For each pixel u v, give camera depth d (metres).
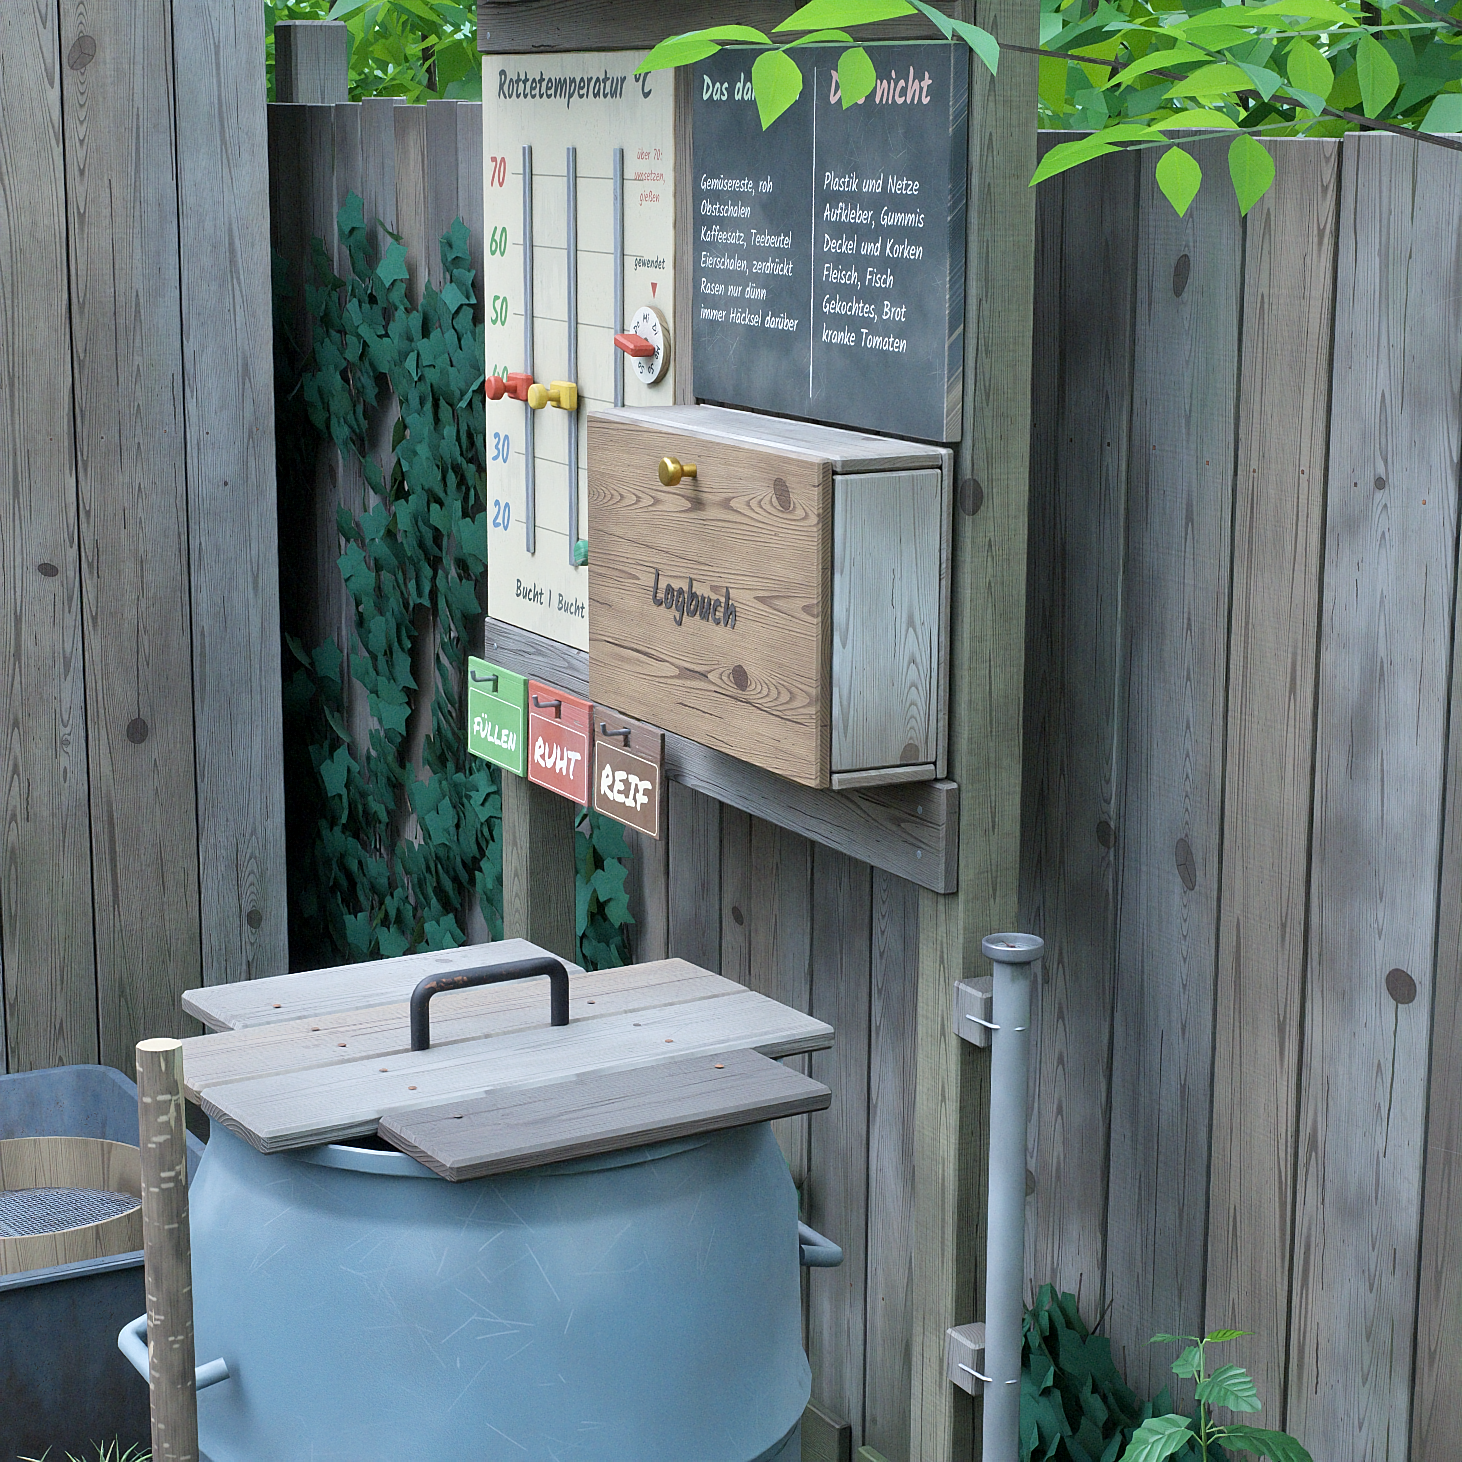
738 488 2.619
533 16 3.176
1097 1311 2.862
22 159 4.037
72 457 4.141
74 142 4.065
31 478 4.120
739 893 3.436
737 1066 1.873
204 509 4.244
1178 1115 2.720
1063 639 2.808
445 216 3.998
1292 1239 2.598
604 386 3.109
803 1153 3.352
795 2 2.693
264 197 4.204
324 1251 1.786
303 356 4.482
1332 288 2.435
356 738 4.472
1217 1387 2.398
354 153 4.268
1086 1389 2.826
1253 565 2.553
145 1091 1.687
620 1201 1.791
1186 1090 2.706
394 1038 1.925
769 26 2.738
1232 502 2.574
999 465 2.562
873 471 2.651
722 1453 1.842
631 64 2.990
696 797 3.507
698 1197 1.828
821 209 2.688
